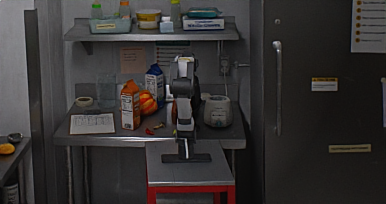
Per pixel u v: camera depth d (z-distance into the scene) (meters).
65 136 2.998
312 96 2.627
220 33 3.119
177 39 3.144
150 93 3.264
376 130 2.606
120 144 2.959
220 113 3.003
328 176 2.664
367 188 2.646
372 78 2.579
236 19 3.387
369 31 2.554
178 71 2.489
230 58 3.422
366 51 2.567
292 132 2.662
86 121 3.184
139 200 3.620
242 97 3.442
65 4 3.522
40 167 3.037
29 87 2.988
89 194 3.556
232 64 3.394
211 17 3.189
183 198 3.113
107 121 3.171
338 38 2.577
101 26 3.230
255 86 3.043
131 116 3.029
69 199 3.087
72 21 3.532
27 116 3.012
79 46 3.546
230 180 2.401
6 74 2.999
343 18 2.563
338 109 2.618
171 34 3.147
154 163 2.589
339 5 2.558
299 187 2.690
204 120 3.070
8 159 2.734
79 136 2.989
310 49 2.601
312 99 2.629
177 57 2.733
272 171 2.699
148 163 2.592
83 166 3.536
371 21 2.547
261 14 2.685
